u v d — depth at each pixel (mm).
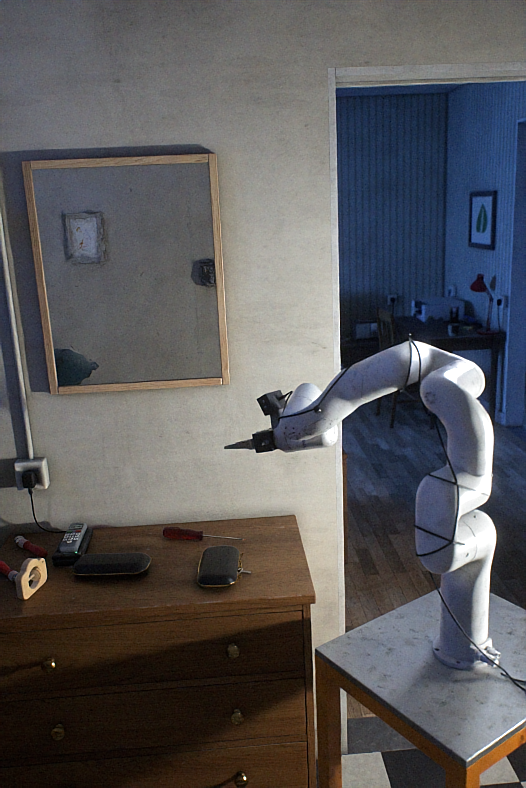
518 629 1554
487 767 1241
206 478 2091
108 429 2033
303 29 1805
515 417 5674
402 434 5629
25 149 1832
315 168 1892
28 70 1786
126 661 1717
